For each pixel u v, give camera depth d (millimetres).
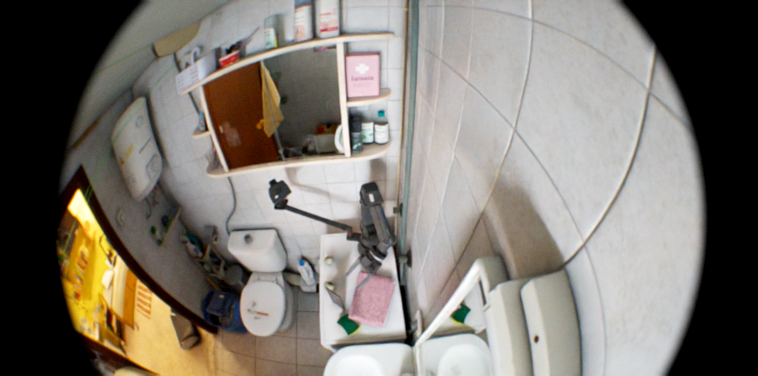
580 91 97
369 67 716
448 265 509
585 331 105
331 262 1197
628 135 56
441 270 564
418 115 696
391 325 1019
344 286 1138
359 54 721
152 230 915
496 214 292
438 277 591
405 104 902
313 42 558
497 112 252
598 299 99
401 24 641
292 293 1941
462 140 384
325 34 569
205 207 1296
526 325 149
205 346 1488
